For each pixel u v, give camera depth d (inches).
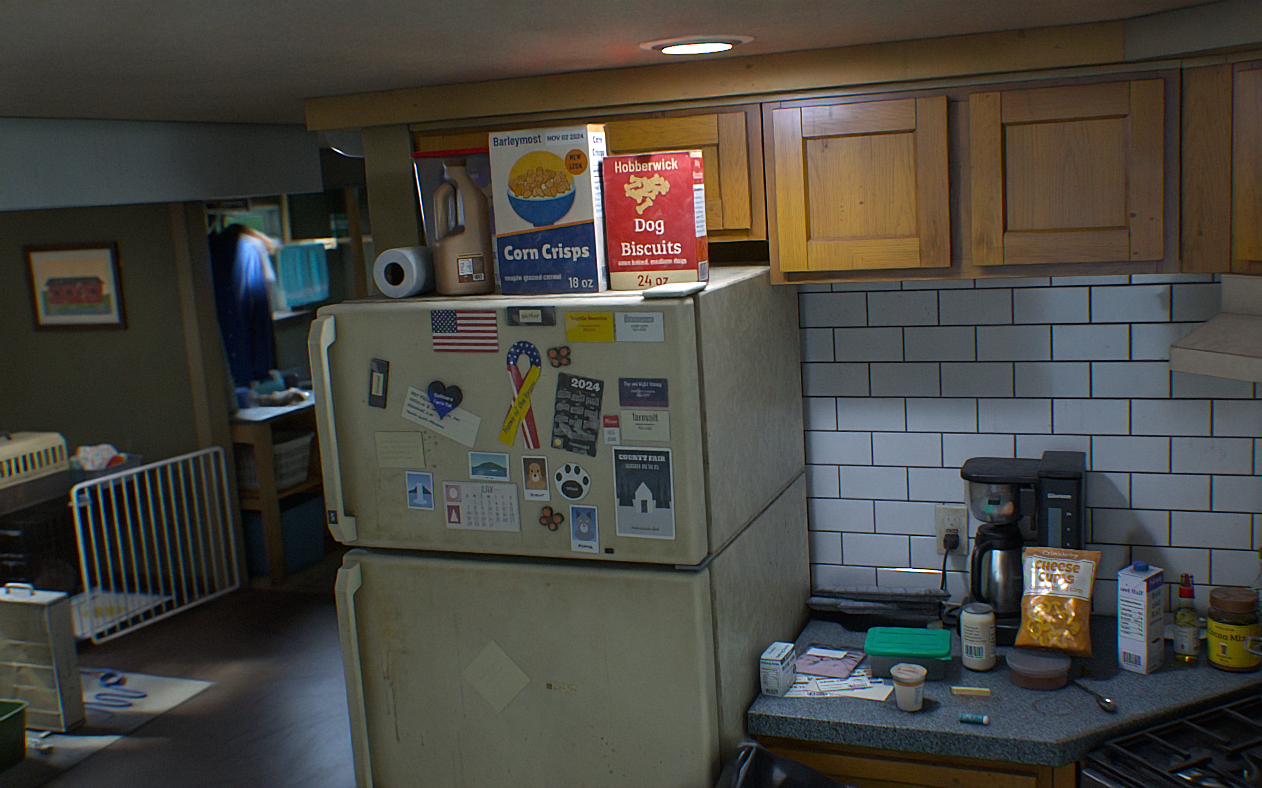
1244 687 89.57
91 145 115.60
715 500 85.20
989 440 105.86
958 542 107.68
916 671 88.92
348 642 90.78
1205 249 86.23
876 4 67.62
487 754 90.43
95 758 173.08
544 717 88.14
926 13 73.20
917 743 86.20
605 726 86.49
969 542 107.96
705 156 97.63
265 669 202.08
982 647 94.20
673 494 81.58
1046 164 88.83
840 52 90.67
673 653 83.64
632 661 84.85
